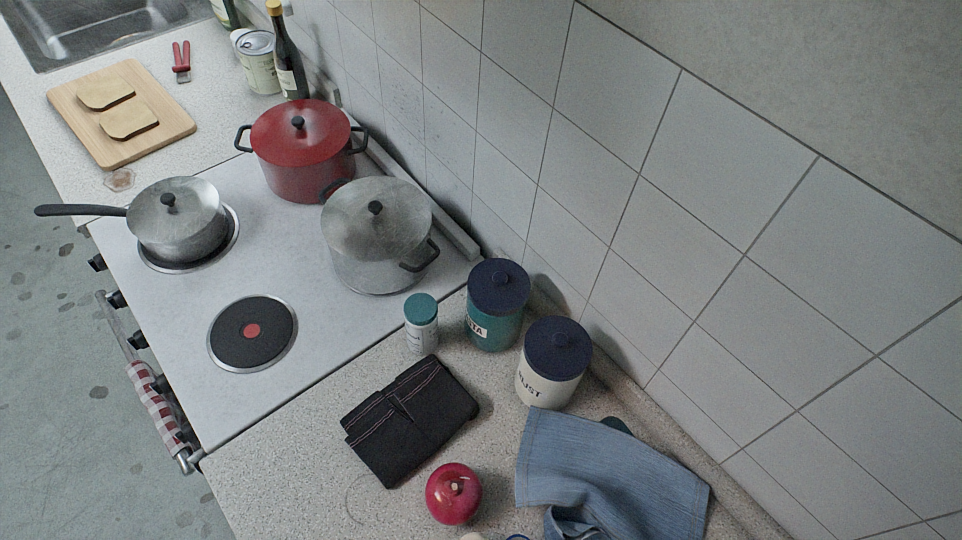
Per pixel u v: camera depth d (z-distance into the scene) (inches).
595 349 37.68
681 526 33.51
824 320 22.47
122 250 43.78
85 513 65.44
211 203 42.44
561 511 33.21
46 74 55.75
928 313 19.04
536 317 41.65
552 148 30.98
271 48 52.17
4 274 83.75
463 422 36.02
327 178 45.10
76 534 64.16
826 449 25.96
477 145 37.36
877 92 16.97
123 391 73.98
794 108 19.20
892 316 20.11
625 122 25.63
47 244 87.14
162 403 41.98
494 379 38.69
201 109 53.63
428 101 39.75
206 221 41.51
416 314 35.79
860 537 27.13
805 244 21.42
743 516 33.15
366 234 38.94
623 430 36.84
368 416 36.38
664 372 33.27
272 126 44.93
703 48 20.77
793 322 23.75
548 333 34.22
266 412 36.79
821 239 20.78
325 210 40.38
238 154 50.35
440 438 35.55
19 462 68.47
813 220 20.65
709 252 25.54
